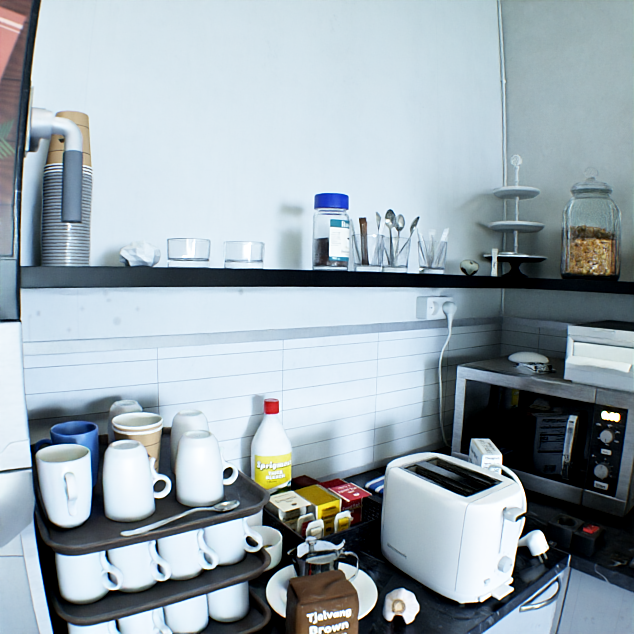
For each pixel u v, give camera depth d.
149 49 0.917
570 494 1.075
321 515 0.970
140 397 0.961
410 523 0.821
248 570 0.680
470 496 0.762
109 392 0.923
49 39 0.799
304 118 1.151
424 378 1.458
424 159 1.405
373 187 1.295
